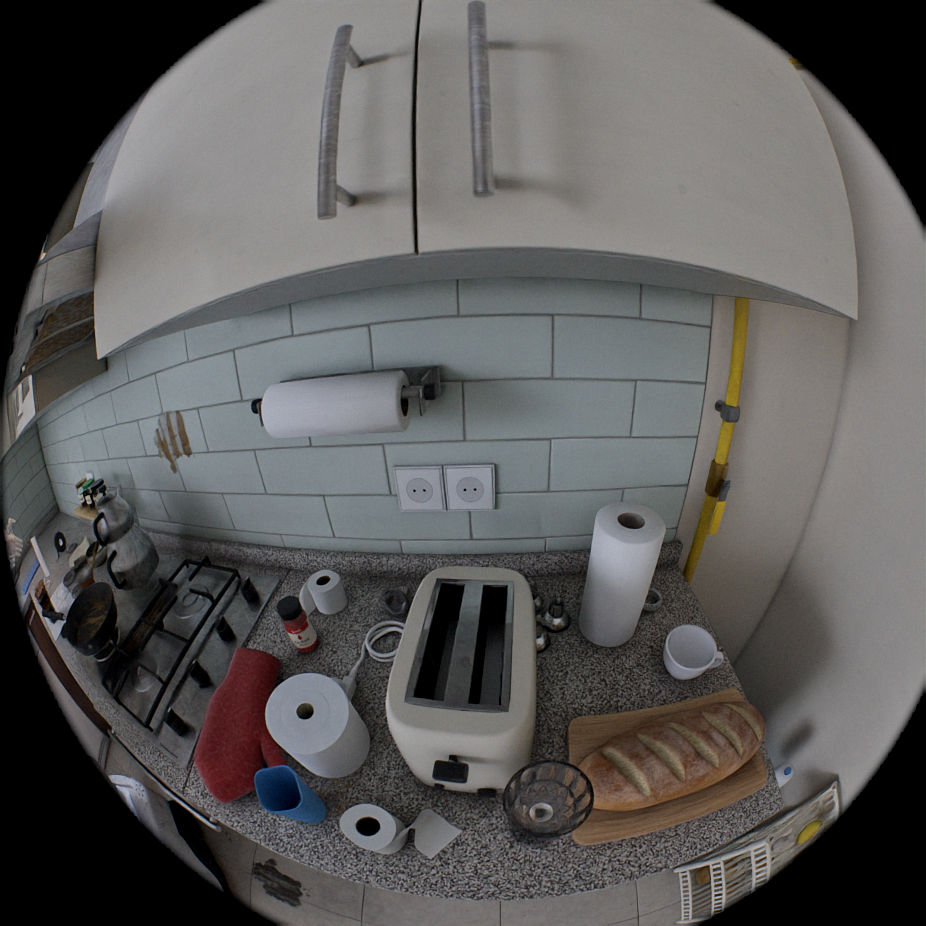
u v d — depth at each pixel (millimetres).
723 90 125
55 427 590
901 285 240
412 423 605
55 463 666
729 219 183
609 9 97
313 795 265
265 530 711
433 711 283
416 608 408
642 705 426
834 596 541
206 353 542
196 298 207
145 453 635
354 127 163
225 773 244
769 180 159
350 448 625
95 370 477
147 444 624
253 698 377
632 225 194
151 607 508
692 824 223
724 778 262
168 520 722
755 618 854
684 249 198
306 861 186
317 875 463
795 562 734
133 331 211
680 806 250
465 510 666
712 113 141
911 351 267
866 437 468
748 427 596
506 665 331
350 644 557
